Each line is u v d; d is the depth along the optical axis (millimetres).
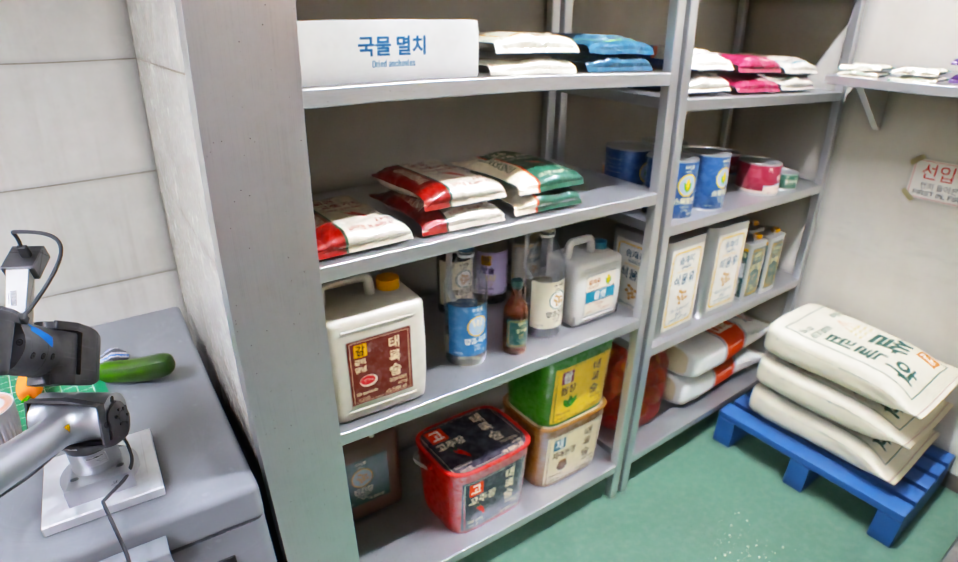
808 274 2322
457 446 1675
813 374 2012
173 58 692
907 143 1894
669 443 2302
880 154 1977
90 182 1191
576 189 1568
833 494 2010
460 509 1631
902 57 1843
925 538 1812
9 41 1026
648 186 1707
